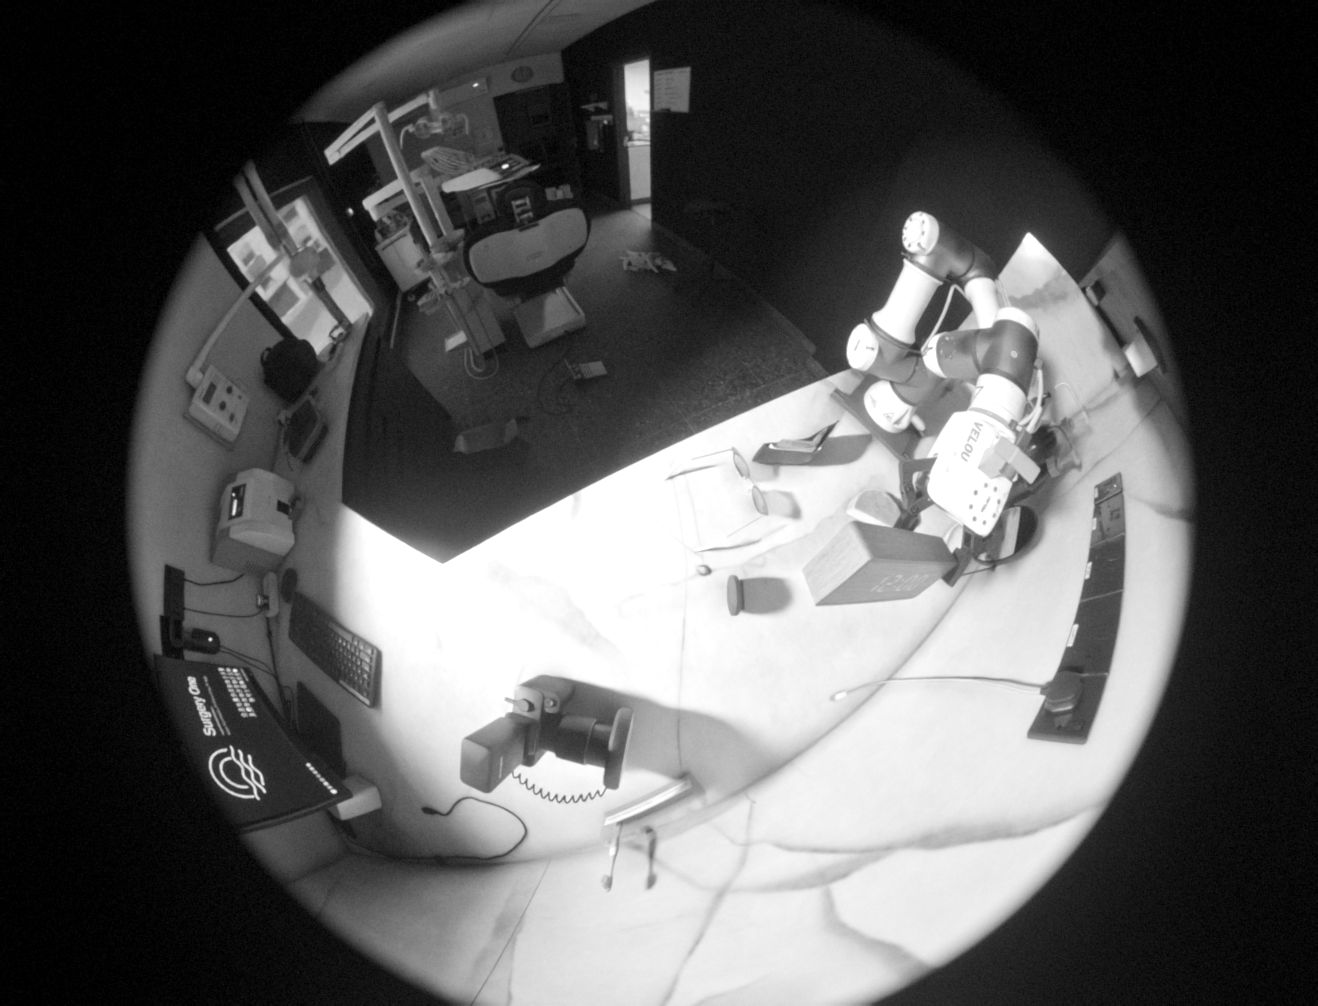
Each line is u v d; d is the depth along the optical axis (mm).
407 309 2316
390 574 486
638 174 2555
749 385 1820
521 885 225
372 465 784
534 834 329
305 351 659
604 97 1450
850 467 570
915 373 424
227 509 275
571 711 422
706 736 410
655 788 377
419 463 1141
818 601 227
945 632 410
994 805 75
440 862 253
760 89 655
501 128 1872
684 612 480
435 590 481
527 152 3492
